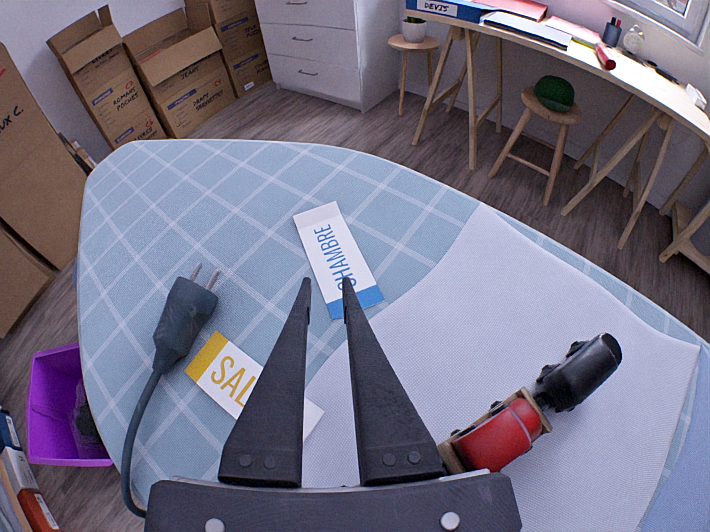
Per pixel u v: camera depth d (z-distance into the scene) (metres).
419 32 1.394
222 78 1.909
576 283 0.221
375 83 1.770
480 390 0.186
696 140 0.906
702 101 0.628
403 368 0.200
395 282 0.235
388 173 0.300
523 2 1.031
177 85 1.664
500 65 1.364
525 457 0.158
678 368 0.166
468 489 0.075
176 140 0.377
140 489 0.156
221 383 0.199
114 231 0.292
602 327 0.198
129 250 0.274
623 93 1.081
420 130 1.534
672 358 0.172
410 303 0.225
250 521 0.065
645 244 1.191
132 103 1.531
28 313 1.217
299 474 0.092
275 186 0.302
